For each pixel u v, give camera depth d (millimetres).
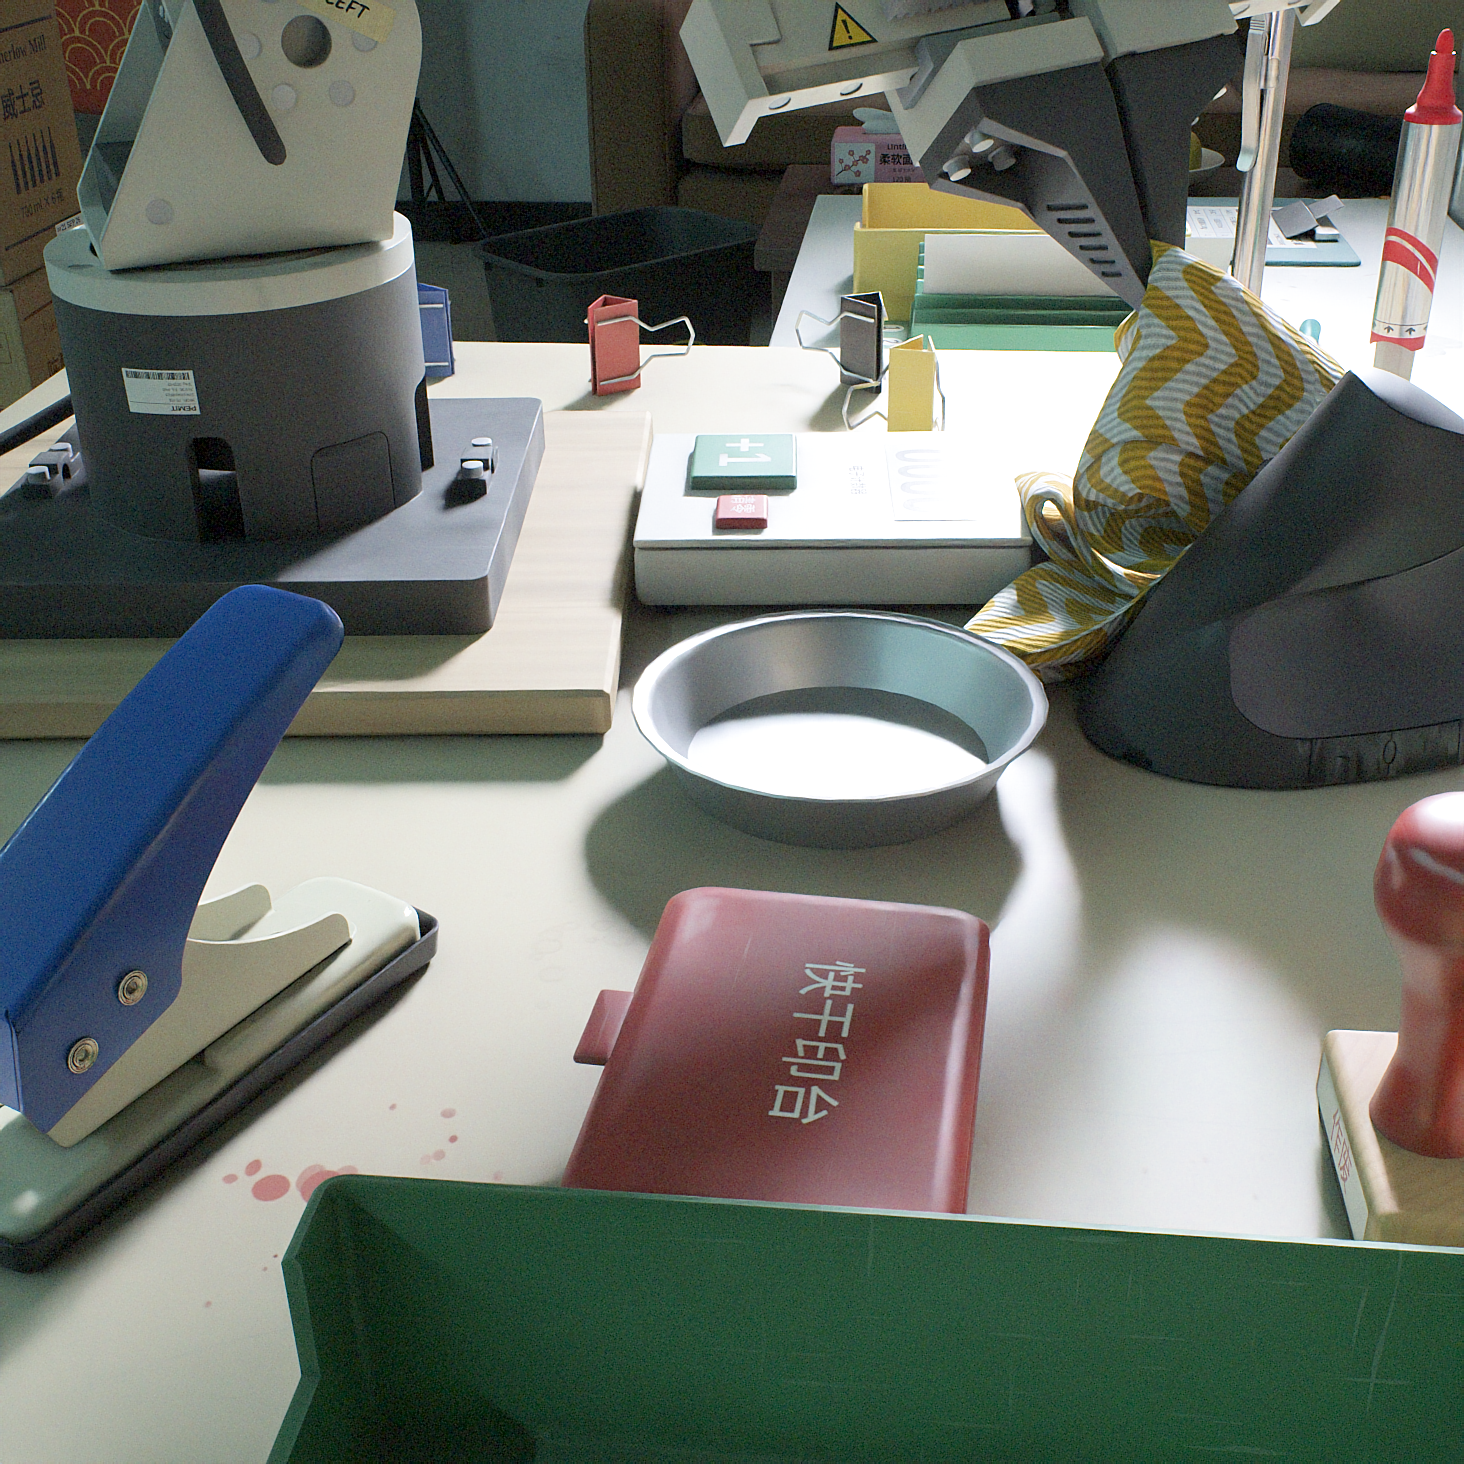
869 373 657
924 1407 239
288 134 442
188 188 439
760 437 536
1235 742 404
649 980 323
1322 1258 219
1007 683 423
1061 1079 321
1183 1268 223
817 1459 245
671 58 3108
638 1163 282
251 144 440
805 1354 237
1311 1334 225
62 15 3638
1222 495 449
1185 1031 333
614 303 661
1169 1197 295
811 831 385
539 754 428
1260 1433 234
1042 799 406
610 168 3176
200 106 432
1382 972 347
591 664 440
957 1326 232
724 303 2480
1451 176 585
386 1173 303
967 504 497
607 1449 248
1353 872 378
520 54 3859
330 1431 234
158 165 434
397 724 432
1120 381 446
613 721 442
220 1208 296
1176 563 442
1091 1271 225
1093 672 460
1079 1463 241
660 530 485
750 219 3210
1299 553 401
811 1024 312
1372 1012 337
